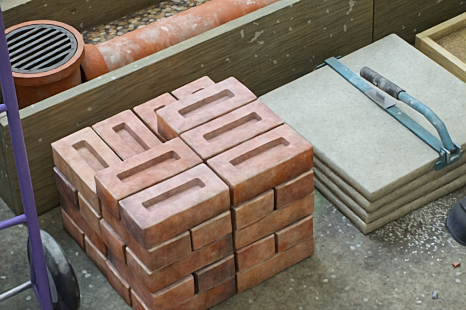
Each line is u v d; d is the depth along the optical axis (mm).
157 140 3130
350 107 3386
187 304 3029
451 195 3339
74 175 3081
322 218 3295
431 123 3218
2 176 3303
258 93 3558
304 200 3071
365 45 3700
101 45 3481
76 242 3256
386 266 3164
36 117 3169
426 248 3203
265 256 3092
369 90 3413
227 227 2961
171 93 3377
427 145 3265
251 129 3043
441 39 3742
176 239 2883
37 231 2844
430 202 3323
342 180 3237
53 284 2990
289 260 3155
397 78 3467
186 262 2950
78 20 3636
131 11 3725
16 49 3365
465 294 3087
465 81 3603
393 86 3312
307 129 3328
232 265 3038
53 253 2959
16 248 3258
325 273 3155
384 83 3331
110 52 3465
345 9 3579
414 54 3541
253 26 3417
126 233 2933
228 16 3608
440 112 3357
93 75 3429
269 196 2984
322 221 3287
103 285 3154
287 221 3076
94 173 3049
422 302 3074
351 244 3223
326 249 3214
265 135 3023
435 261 3170
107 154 3097
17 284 3167
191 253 2944
